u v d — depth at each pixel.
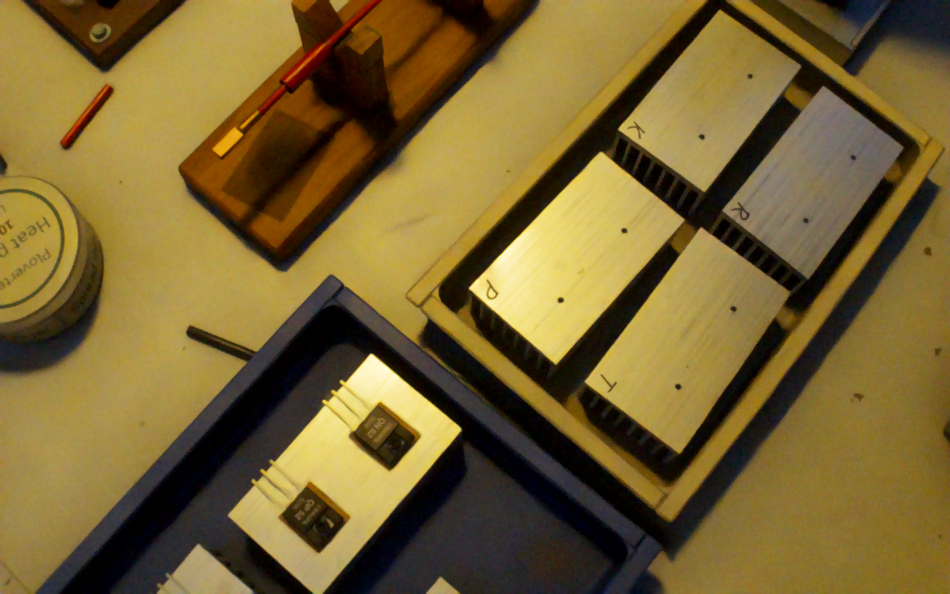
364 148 0.463
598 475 0.422
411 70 0.480
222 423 0.405
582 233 0.429
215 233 0.463
